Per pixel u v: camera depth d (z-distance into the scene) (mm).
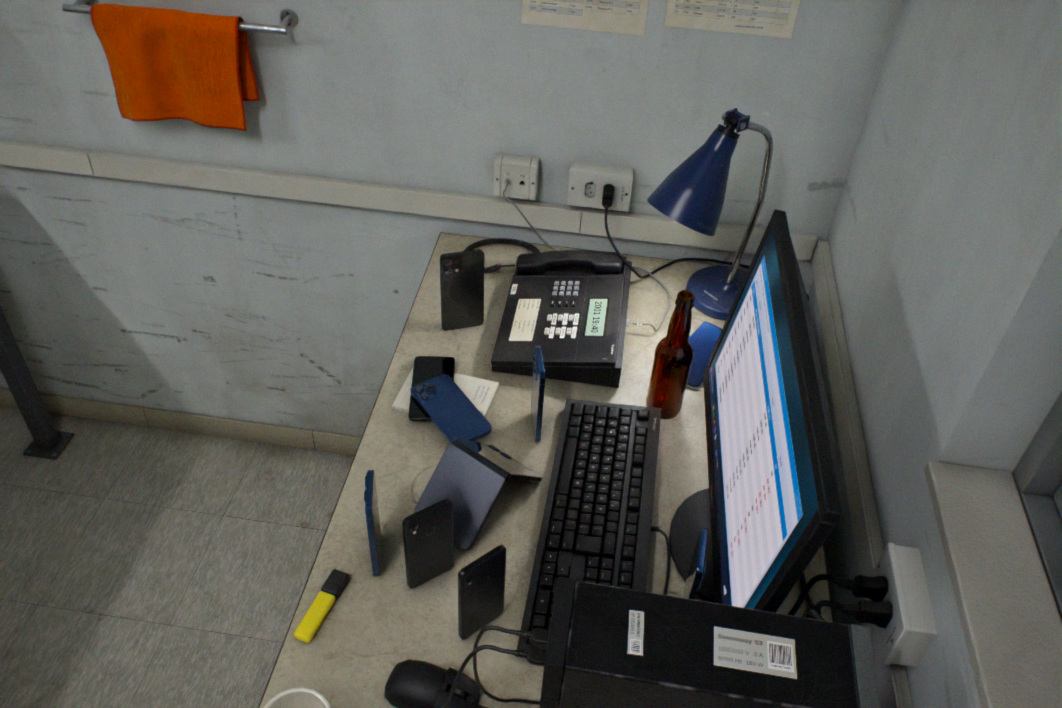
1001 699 827
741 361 1211
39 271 2081
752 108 1581
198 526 2161
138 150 1821
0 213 1982
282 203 1858
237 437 2365
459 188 1774
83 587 2025
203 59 1586
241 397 2271
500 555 1087
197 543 2125
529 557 1251
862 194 1516
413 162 1750
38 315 2178
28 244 2031
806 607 1212
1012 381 953
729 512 1124
